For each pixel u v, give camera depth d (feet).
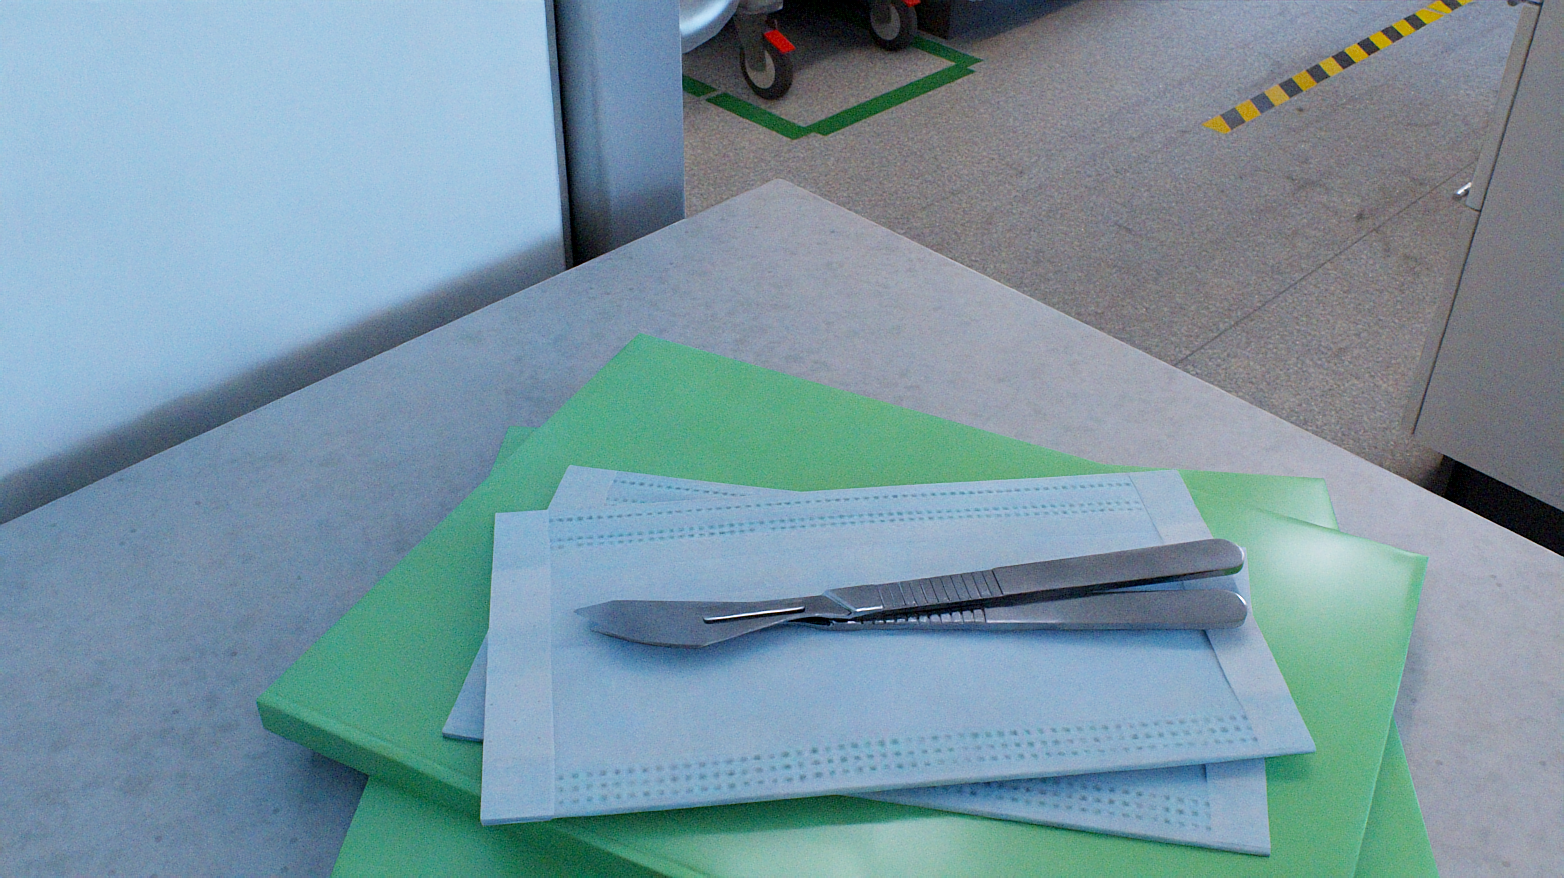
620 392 1.439
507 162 1.746
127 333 1.499
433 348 1.607
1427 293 7.451
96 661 1.235
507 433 1.437
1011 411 1.525
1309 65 9.678
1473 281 5.470
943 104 9.123
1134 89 9.334
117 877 1.065
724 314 1.664
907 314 1.668
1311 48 9.903
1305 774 1.073
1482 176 5.288
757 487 1.320
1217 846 1.018
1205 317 7.248
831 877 1.001
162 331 1.526
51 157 1.367
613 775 1.042
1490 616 1.292
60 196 1.389
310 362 1.673
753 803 1.050
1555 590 1.319
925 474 1.344
